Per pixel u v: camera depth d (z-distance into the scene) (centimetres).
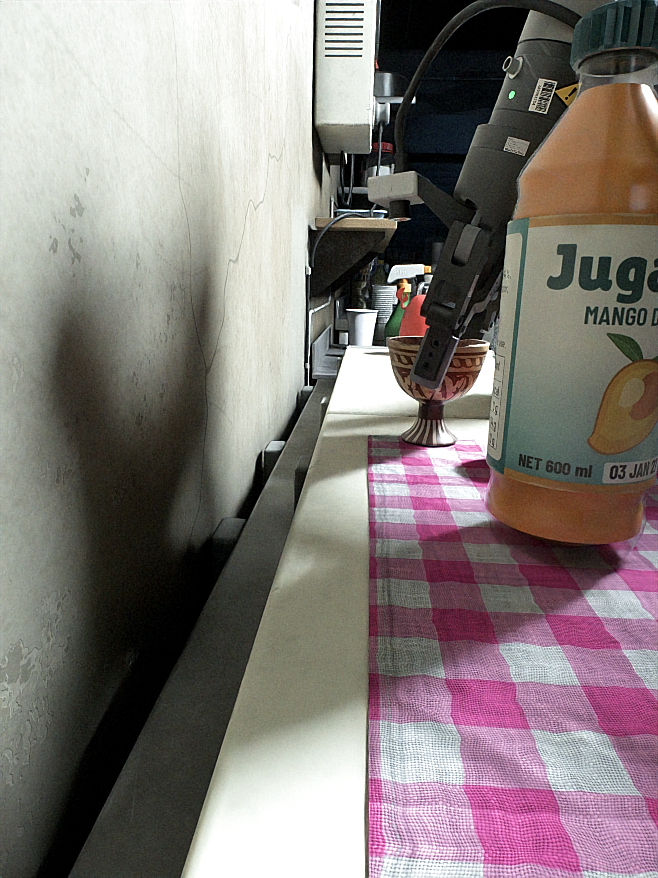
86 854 18.9
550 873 11.9
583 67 24.1
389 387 68.8
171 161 34.7
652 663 18.8
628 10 21.3
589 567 25.2
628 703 16.9
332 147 131.8
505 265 25.1
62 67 22.1
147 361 32.0
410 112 212.7
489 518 30.3
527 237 23.3
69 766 24.8
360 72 111.4
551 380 23.3
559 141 22.7
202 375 43.2
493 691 17.3
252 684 17.5
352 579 23.8
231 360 52.5
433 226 663.0
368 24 109.4
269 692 17.2
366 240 120.9
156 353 33.4
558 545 27.3
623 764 14.7
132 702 31.7
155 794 21.2
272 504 49.1
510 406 24.9
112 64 26.3
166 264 34.5
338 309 220.3
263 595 34.8
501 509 26.4
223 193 47.3
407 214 42.6
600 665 18.6
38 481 21.6
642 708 16.7
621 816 13.2
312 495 33.2
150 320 32.3
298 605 21.8
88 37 24.0
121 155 27.7
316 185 129.3
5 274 19.1
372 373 79.3
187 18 36.6
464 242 34.9
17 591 20.5
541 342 23.3
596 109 22.1
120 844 19.2
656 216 21.1
